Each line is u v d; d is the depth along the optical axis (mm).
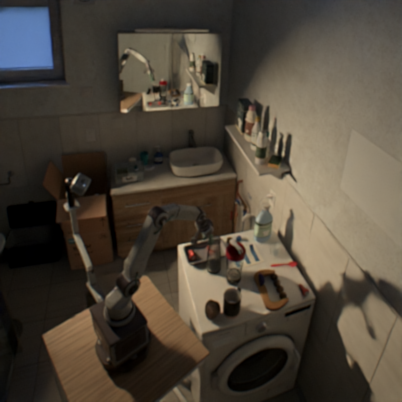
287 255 1829
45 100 2411
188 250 1806
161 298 1537
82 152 2628
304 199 1762
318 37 1591
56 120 2479
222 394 1570
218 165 2706
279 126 2017
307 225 1727
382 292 1211
